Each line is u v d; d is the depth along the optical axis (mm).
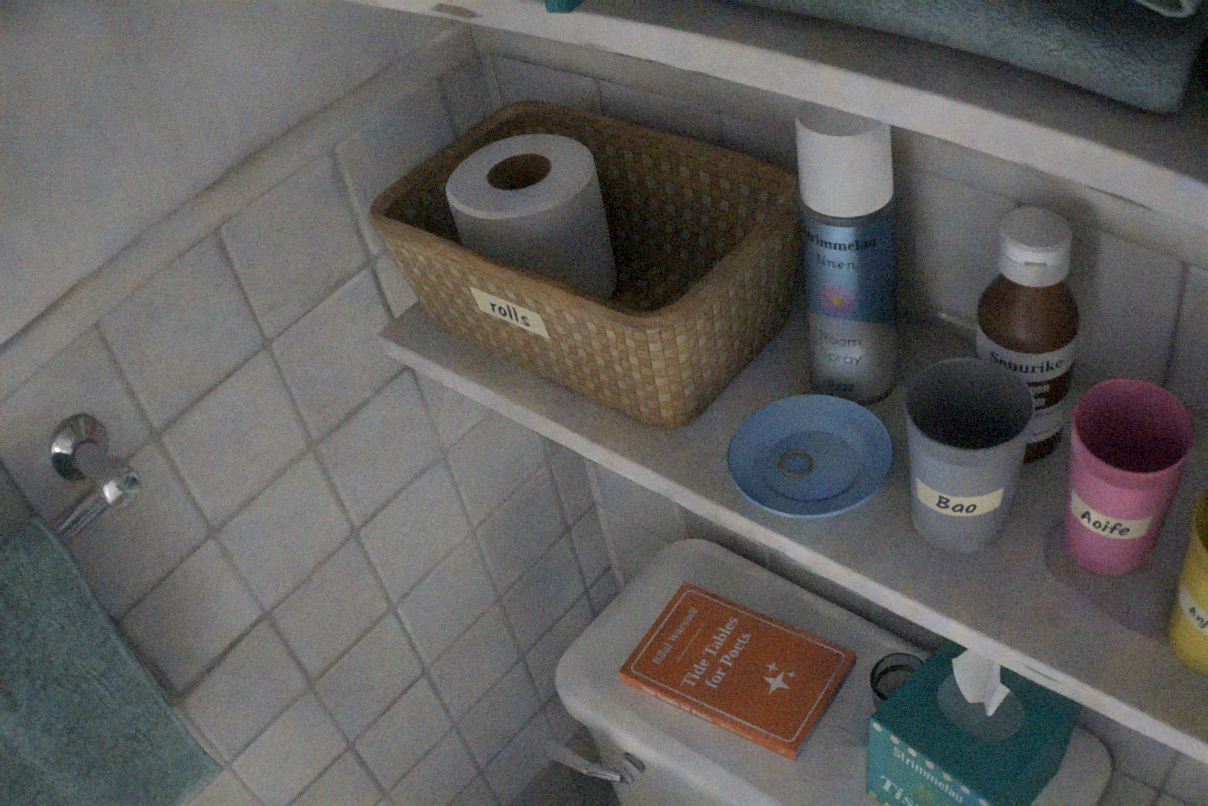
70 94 623
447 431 1017
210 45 689
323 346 869
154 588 819
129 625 810
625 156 790
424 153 874
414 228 728
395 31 804
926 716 781
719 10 455
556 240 737
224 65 705
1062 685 548
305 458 897
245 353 812
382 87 807
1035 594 580
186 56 679
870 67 403
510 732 1287
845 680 955
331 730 1040
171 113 688
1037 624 567
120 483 678
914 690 798
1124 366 650
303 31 742
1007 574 593
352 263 861
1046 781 831
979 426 614
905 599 597
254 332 812
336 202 826
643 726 959
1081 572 584
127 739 746
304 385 869
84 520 669
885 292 645
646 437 712
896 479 654
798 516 629
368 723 1080
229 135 731
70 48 609
